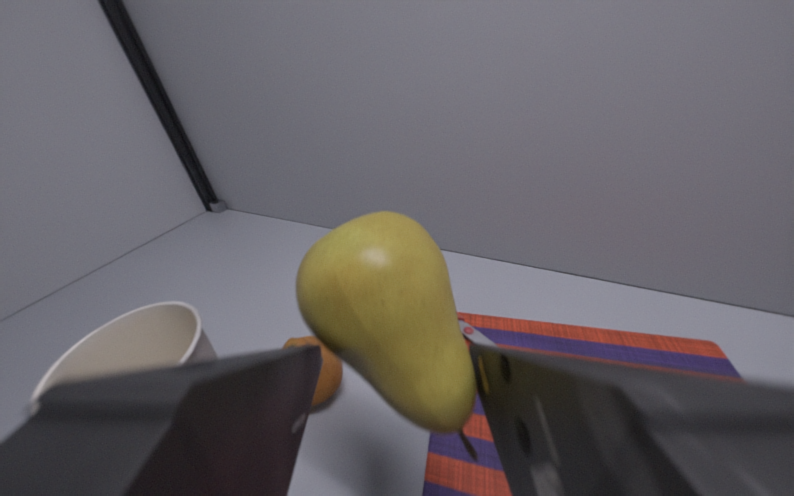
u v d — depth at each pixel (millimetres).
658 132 291
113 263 635
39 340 465
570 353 320
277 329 412
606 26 269
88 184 585
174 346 300
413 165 445
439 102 377
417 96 386
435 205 466
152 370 61
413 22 342
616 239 364
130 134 626
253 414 70
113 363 269
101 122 583
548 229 399
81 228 589
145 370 61
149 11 535
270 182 640
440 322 106
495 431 99
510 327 357
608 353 314
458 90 358
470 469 248
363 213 553
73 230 580
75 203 574
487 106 352
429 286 104
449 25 326
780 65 234
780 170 266
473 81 345
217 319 446
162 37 555
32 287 547
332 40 400
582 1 267
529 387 73
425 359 103
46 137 525
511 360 84
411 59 365
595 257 389
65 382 51
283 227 659
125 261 635
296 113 499
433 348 105
